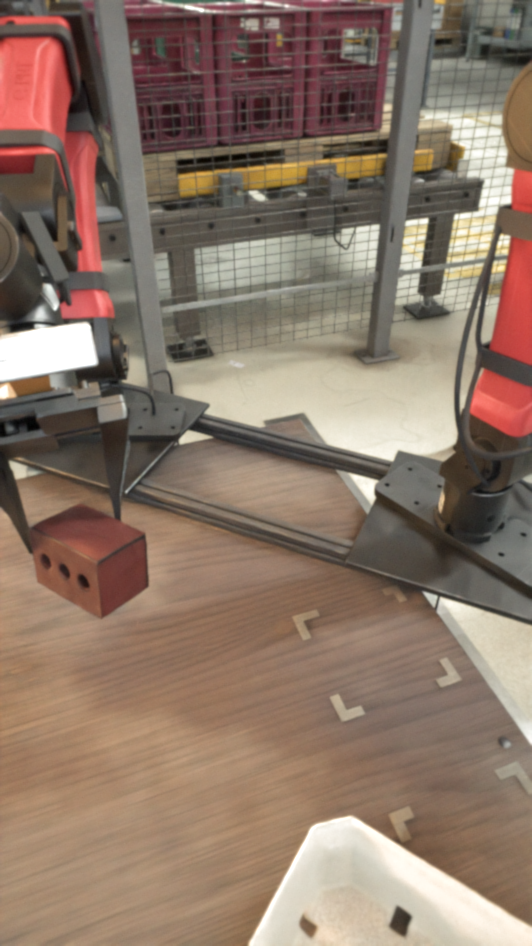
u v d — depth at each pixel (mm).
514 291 477
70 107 639
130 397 846
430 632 581
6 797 470
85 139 641
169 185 2071
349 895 417
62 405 429
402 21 1681
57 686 541
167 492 709
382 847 388
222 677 546
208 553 660
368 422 1973
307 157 2186
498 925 359
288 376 2192
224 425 804
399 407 2037
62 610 604
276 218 2112
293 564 647
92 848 442
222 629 585
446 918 379
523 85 394
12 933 404
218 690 537
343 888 419
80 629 587
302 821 455
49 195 469
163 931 404
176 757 492
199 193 2038
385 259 2042
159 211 2030
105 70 1499
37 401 432
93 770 485
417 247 3148
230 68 1936
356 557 618
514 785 474
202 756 493
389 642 573
